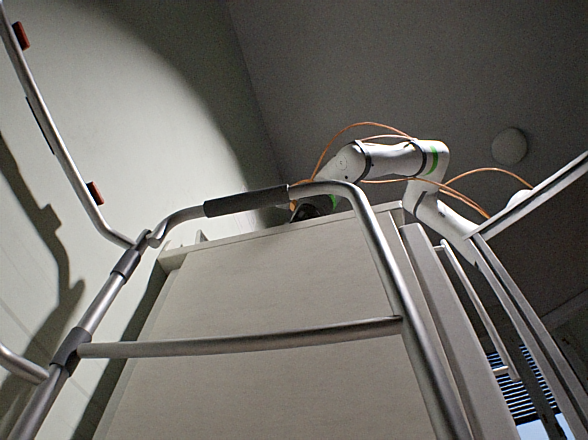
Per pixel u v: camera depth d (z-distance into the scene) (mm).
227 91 1709
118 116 736
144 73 884
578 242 725
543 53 2112
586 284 798
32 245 450
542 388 2666
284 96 2434
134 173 770
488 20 2040
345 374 403
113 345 359
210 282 650
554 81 2212
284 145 2637
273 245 704
